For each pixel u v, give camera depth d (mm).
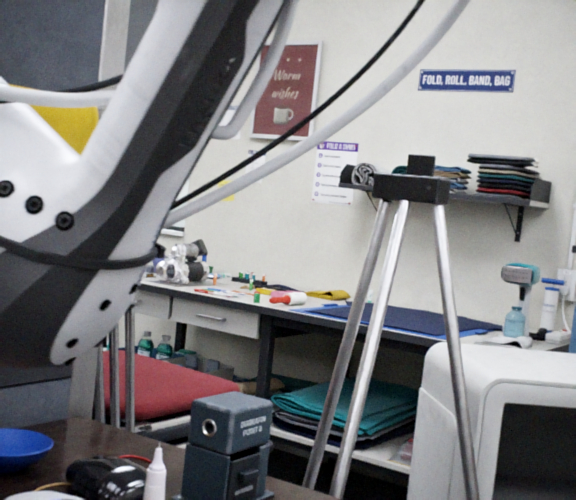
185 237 4389
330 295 3678
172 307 3483
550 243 3389
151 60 347
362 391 1357
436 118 3653
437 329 3017
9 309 356
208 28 341
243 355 4186
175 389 1818
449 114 3622
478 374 1637
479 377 1622
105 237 363
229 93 379
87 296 371
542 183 3288
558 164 3375
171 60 346
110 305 387
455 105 3608
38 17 1154
